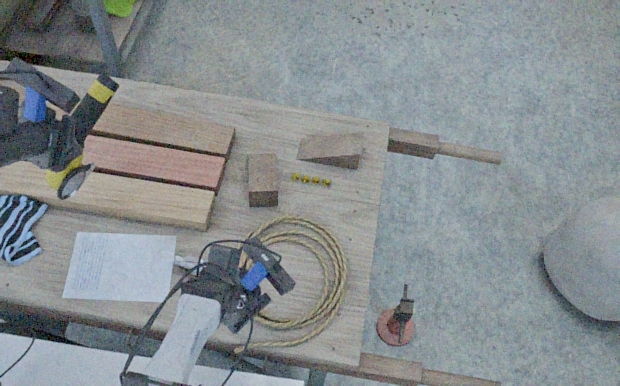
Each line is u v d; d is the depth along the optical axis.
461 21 2.689
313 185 1.483
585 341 1.913
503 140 2.335
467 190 2.200
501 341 1.900
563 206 2.187
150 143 1.494
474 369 1.847
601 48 2.653
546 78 2.529
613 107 2.465
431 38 2.617
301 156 1.521
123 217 1.405
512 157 2.293
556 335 1.919
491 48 2.606
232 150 1.526
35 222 1.387
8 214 1.380
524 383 1.831
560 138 2.358
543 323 1.939
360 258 1.384
